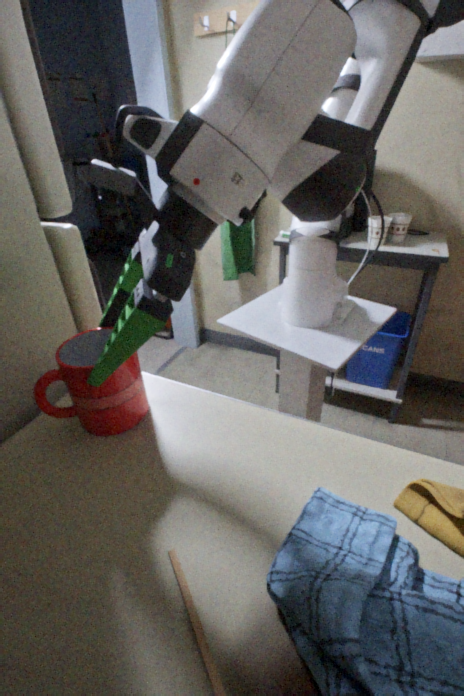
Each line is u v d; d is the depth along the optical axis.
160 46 1.392
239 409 0.406
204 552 0.271
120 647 0.222
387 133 1.297
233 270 1.735
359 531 0.264
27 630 0.231
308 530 0.270
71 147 3.540
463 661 0.182
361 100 0.364
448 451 1.442
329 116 0.340
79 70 3.434
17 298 0.391
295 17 0.232
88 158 3.657
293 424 0.382
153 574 0.258
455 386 1.684
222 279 1.971
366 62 0.387
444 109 1.190
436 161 1.275
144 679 0.208
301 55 0.239
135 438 0.375
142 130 0.291
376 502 0.299
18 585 0.255
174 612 0.237
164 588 0.250
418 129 1.250
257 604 0.239
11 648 0.222
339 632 0.174
